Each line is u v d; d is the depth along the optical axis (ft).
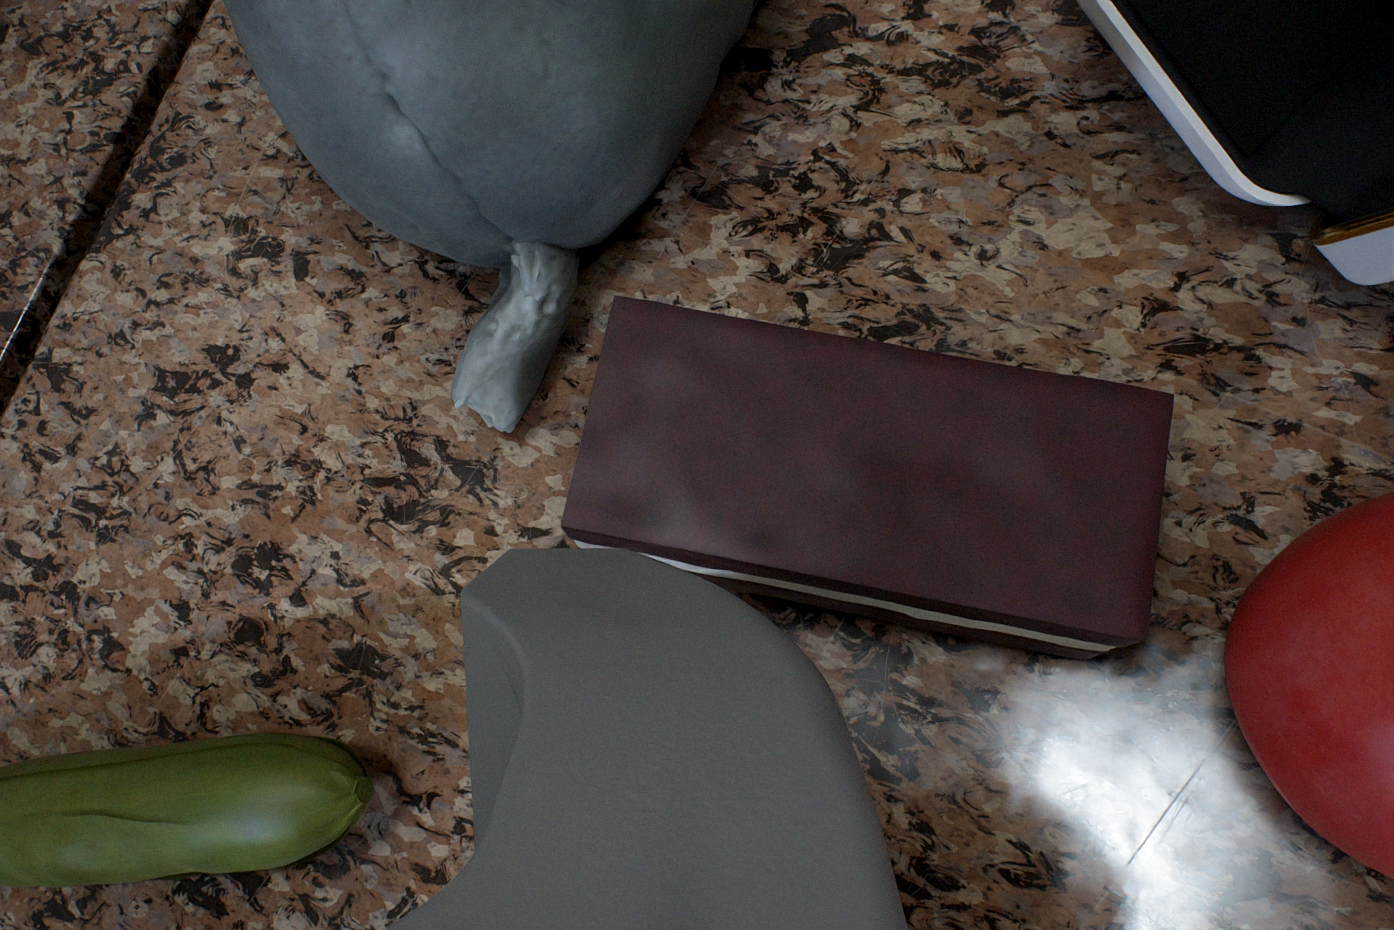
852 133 1.086
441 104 0.893
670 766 0.181
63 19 1.512
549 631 0.246
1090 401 0.794
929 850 0.883
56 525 1.265
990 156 1.033
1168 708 0.858
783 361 0.809
